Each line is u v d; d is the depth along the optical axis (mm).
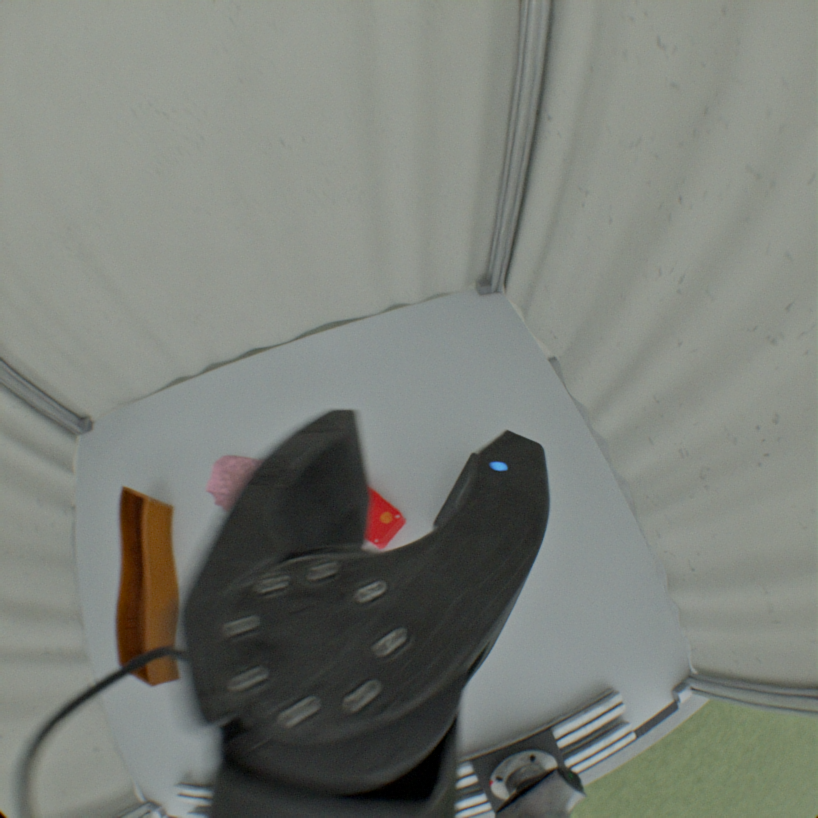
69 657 341
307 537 109
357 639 58
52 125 186
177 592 487
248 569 71
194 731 352
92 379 585
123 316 514
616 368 515
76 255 367
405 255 661
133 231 396
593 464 585
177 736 339
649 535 499
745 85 119
